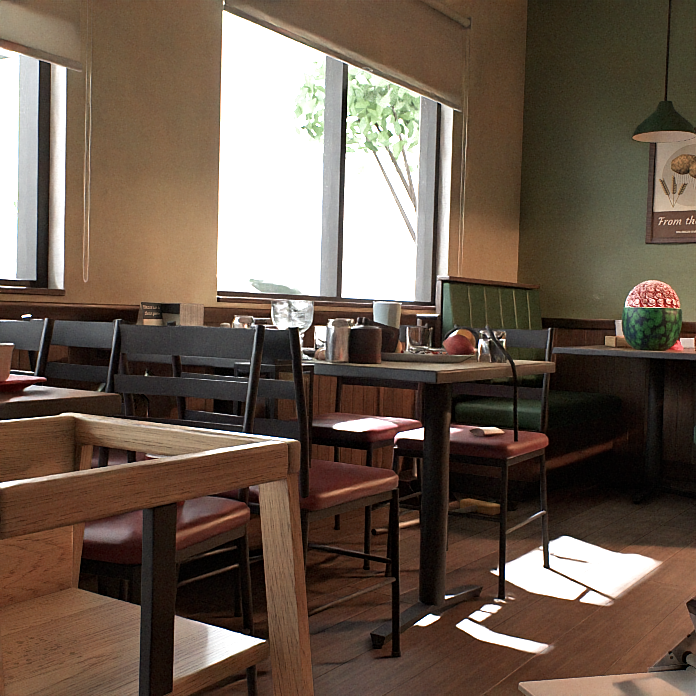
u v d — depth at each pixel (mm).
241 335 1992
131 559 1591
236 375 2297
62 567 1161
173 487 841
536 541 3673
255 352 1964
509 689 2205
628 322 4338
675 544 3694
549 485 4727
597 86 5399
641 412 5286
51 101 2892
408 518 4020
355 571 3170
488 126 5270
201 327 2042
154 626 836
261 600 2825
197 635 1011
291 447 984
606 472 5394
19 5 2672
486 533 3783
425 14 4581
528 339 3315
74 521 750
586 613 2792
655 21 5212
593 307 5434
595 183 5415
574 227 5489
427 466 2650
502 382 5046
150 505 819
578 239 5477
